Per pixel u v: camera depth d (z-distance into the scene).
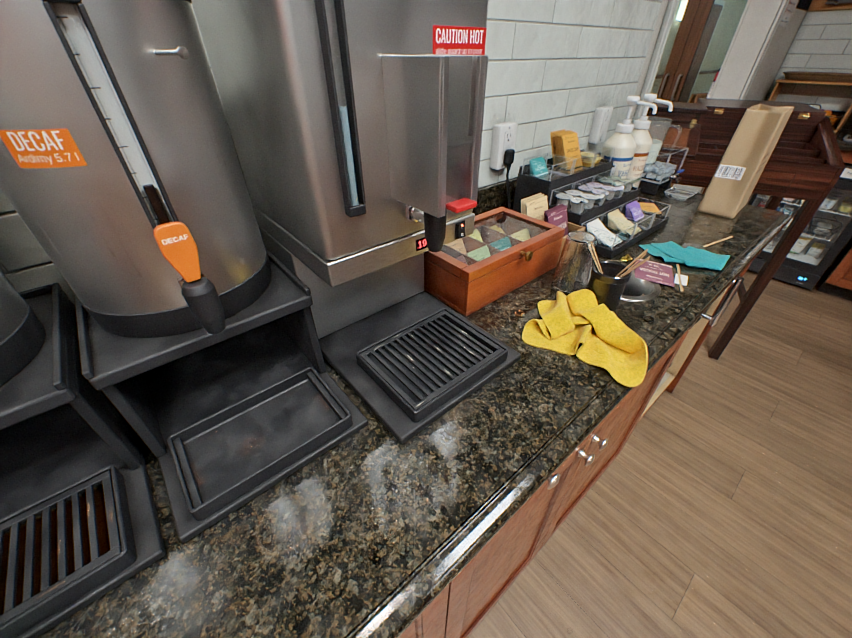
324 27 0.308
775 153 1.576
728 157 1.086
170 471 0.444
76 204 0.313
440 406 0.523
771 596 1.093
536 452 0.479
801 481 1.384
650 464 1.440
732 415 1.634
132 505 0.411
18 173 0.297
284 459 0.438
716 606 1.073
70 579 0.335
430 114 0.341
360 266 0.466
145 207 0.322
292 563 0.375
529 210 0.924
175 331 0.407
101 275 0.354
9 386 0.348
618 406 0.793
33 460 0.456
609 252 0.915
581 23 1.031
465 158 0.405
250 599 0.351
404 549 0.386
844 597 1.091
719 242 1.001
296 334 0.594
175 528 0.403
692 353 1.588
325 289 0.603
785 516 1.280
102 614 0.341
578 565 1.158
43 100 0.269
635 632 1.025
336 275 0.448
